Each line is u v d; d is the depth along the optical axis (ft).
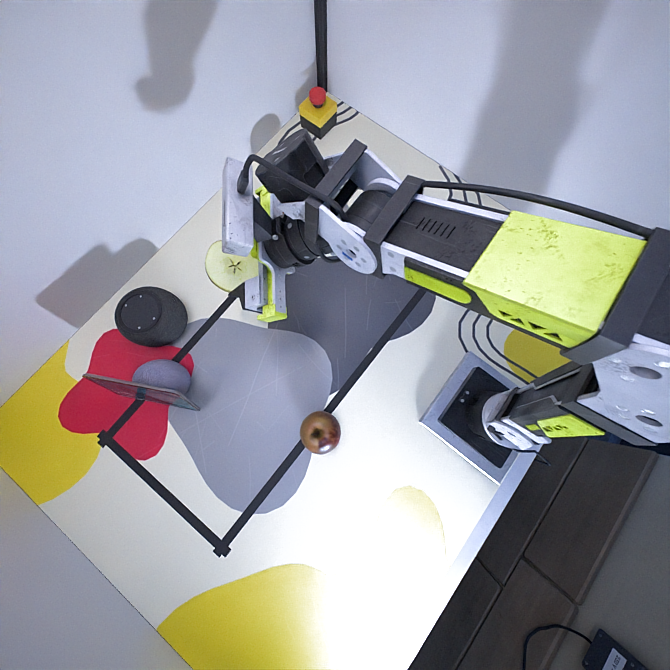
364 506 1.739
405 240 0.705
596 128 1.472
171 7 1.270
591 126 1.479
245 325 1.969
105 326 1.962
